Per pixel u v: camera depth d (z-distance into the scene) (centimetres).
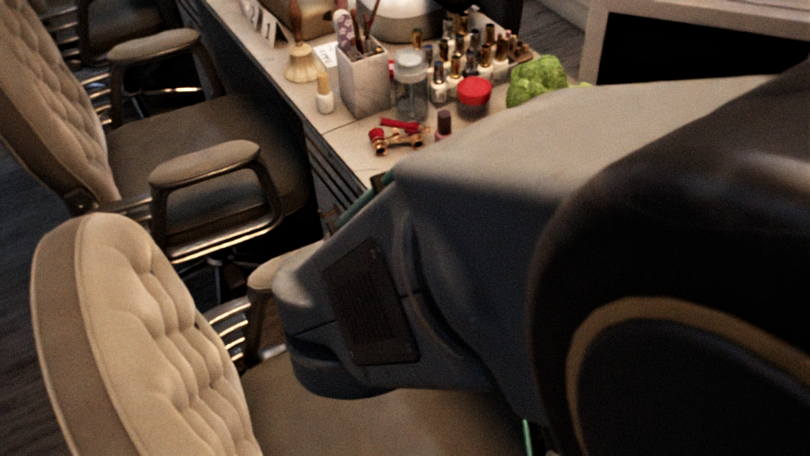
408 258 19.8
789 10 141.3
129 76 250.5
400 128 124.1
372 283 25.5
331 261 30.3
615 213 8.9
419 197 17.8
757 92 9.9
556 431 13.0
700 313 8.1
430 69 135.4
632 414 9.9
